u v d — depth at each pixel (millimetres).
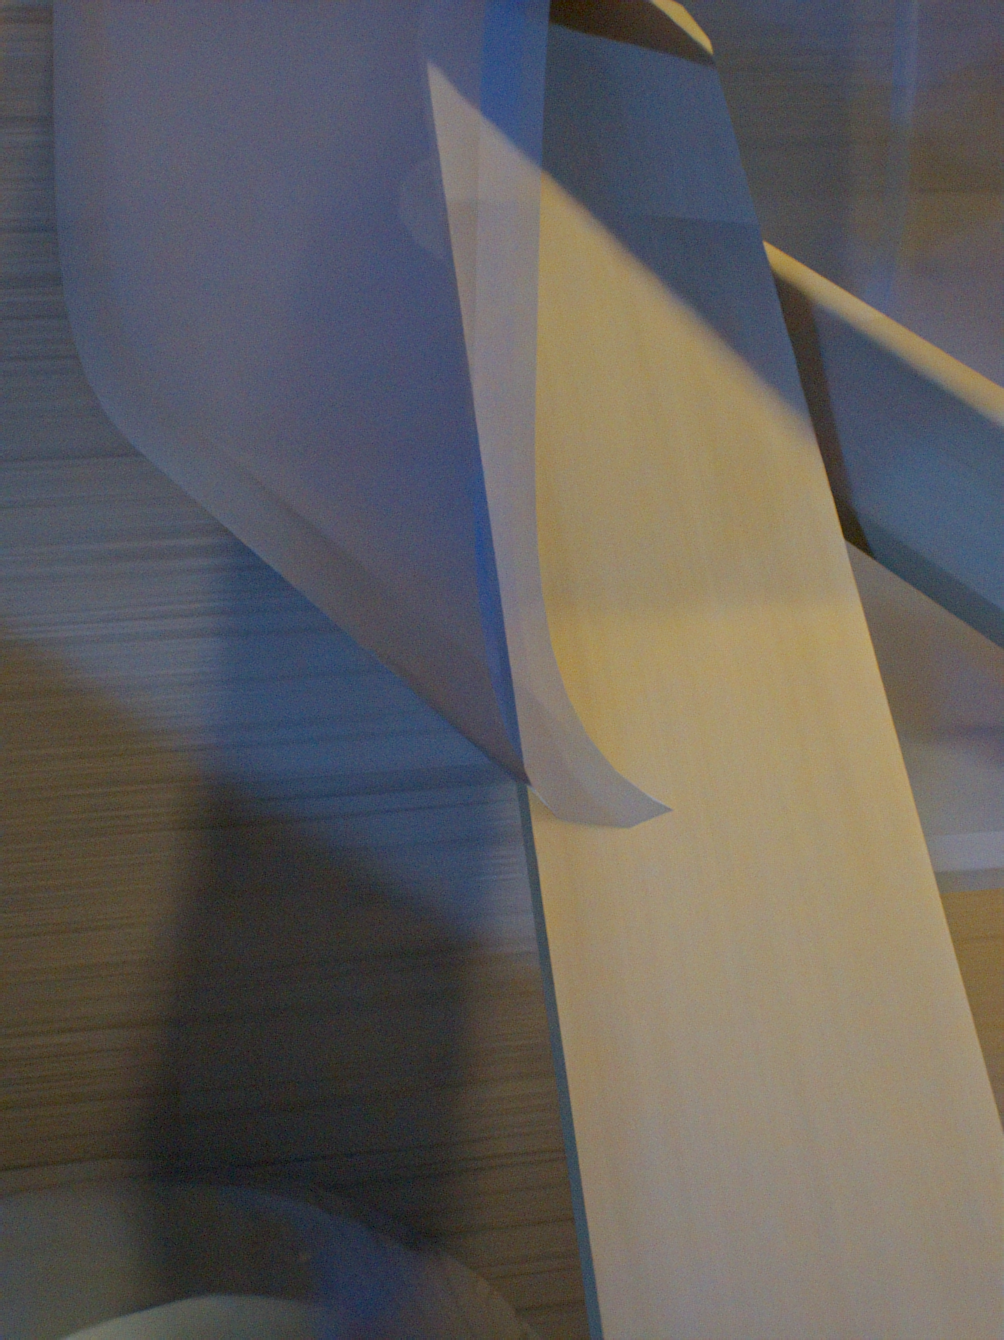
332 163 250
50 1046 259
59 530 250
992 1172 157
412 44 249
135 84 244
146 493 251
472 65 232
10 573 250
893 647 273
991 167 265
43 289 245
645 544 192
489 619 262
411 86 250
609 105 230
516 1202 274
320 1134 268
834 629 188
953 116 263
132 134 245
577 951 165
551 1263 277
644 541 192
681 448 200
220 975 262
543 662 182
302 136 248
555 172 222
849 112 261
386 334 254
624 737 178
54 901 257
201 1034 263
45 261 245
